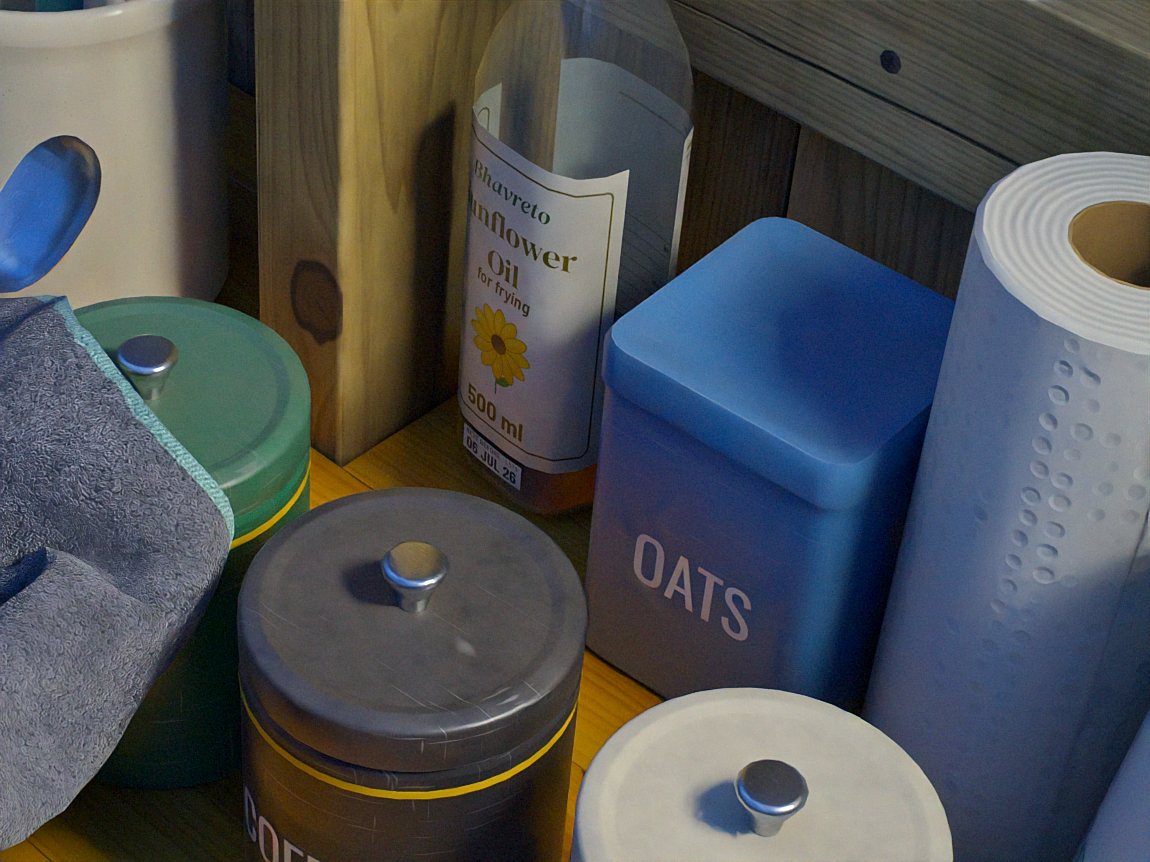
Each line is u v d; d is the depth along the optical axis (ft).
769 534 2.449
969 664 2.368
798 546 2.429
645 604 2.639
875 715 2.558
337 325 2.842
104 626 2.225
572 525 2.916
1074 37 2.357
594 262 2.653
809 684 2.552
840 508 2.373
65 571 2.235
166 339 2.380
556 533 2.903
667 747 2.088
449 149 2.821
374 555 2.243
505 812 2.195
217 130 3.026
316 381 2.928
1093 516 2.190
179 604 2.254
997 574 2.282
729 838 2.013
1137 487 2.163
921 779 2.078
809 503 2.387
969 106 2.488
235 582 2.395
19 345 2.389
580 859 1.999
